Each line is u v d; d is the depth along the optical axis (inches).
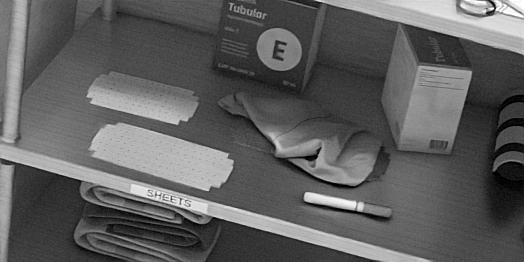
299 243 99.24
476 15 73.90
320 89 96.05
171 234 92.56
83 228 93.95
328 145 86.10
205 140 87.58
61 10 98.96
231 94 91.71
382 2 73.42
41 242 94.13
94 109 88.61
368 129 92.30
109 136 85.89
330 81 97.33
